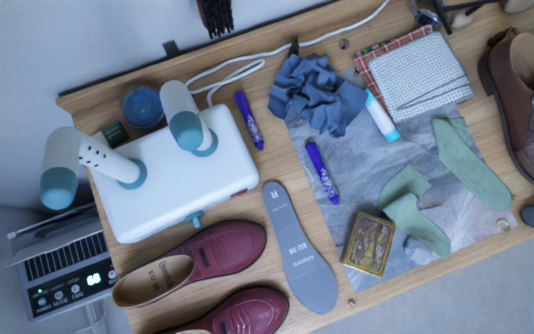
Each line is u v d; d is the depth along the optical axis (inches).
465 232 25.50
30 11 18.48
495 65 26.20
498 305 56.63
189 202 22.73
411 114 27.07
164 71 26.22
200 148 22.45
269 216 25.32
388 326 55.81
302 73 27.37
